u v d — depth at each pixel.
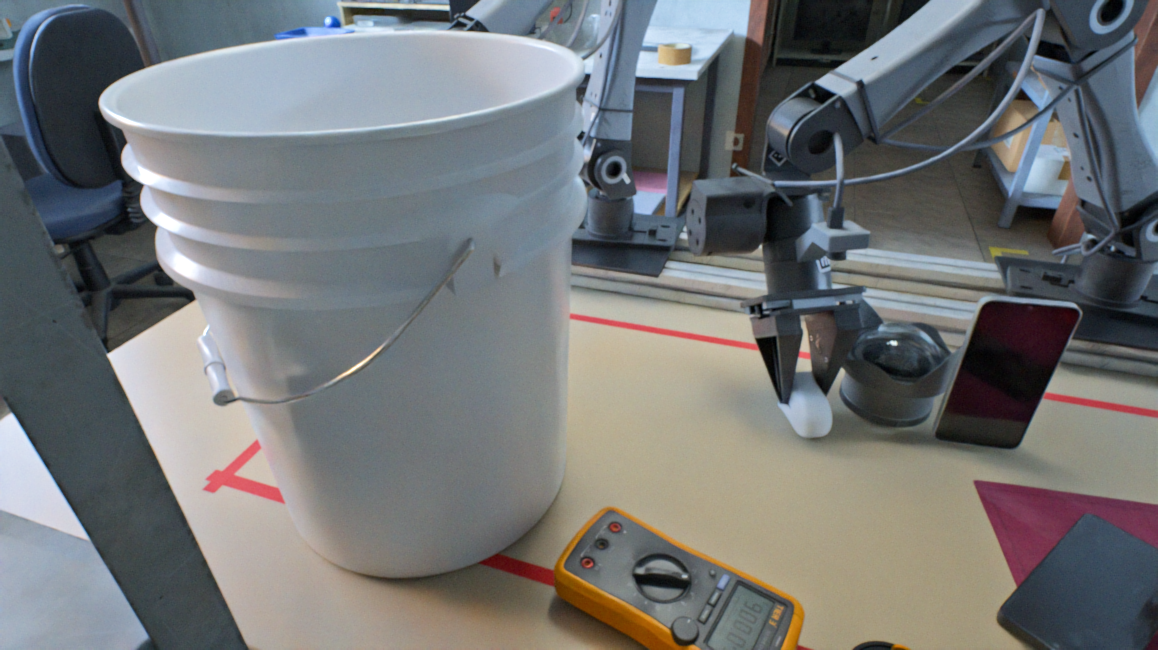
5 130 2.688
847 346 0.637
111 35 1.797
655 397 0.722
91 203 1.914
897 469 0.625
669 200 2.183
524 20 0.739
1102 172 0.673
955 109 4.214
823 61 5.247
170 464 0.650
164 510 0.285
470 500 0.499
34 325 0.223
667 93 2.736
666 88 2.009
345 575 0.538
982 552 0.546
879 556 0.544
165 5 3.362
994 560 0.539
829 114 0.584
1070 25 0.562
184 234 0.371
